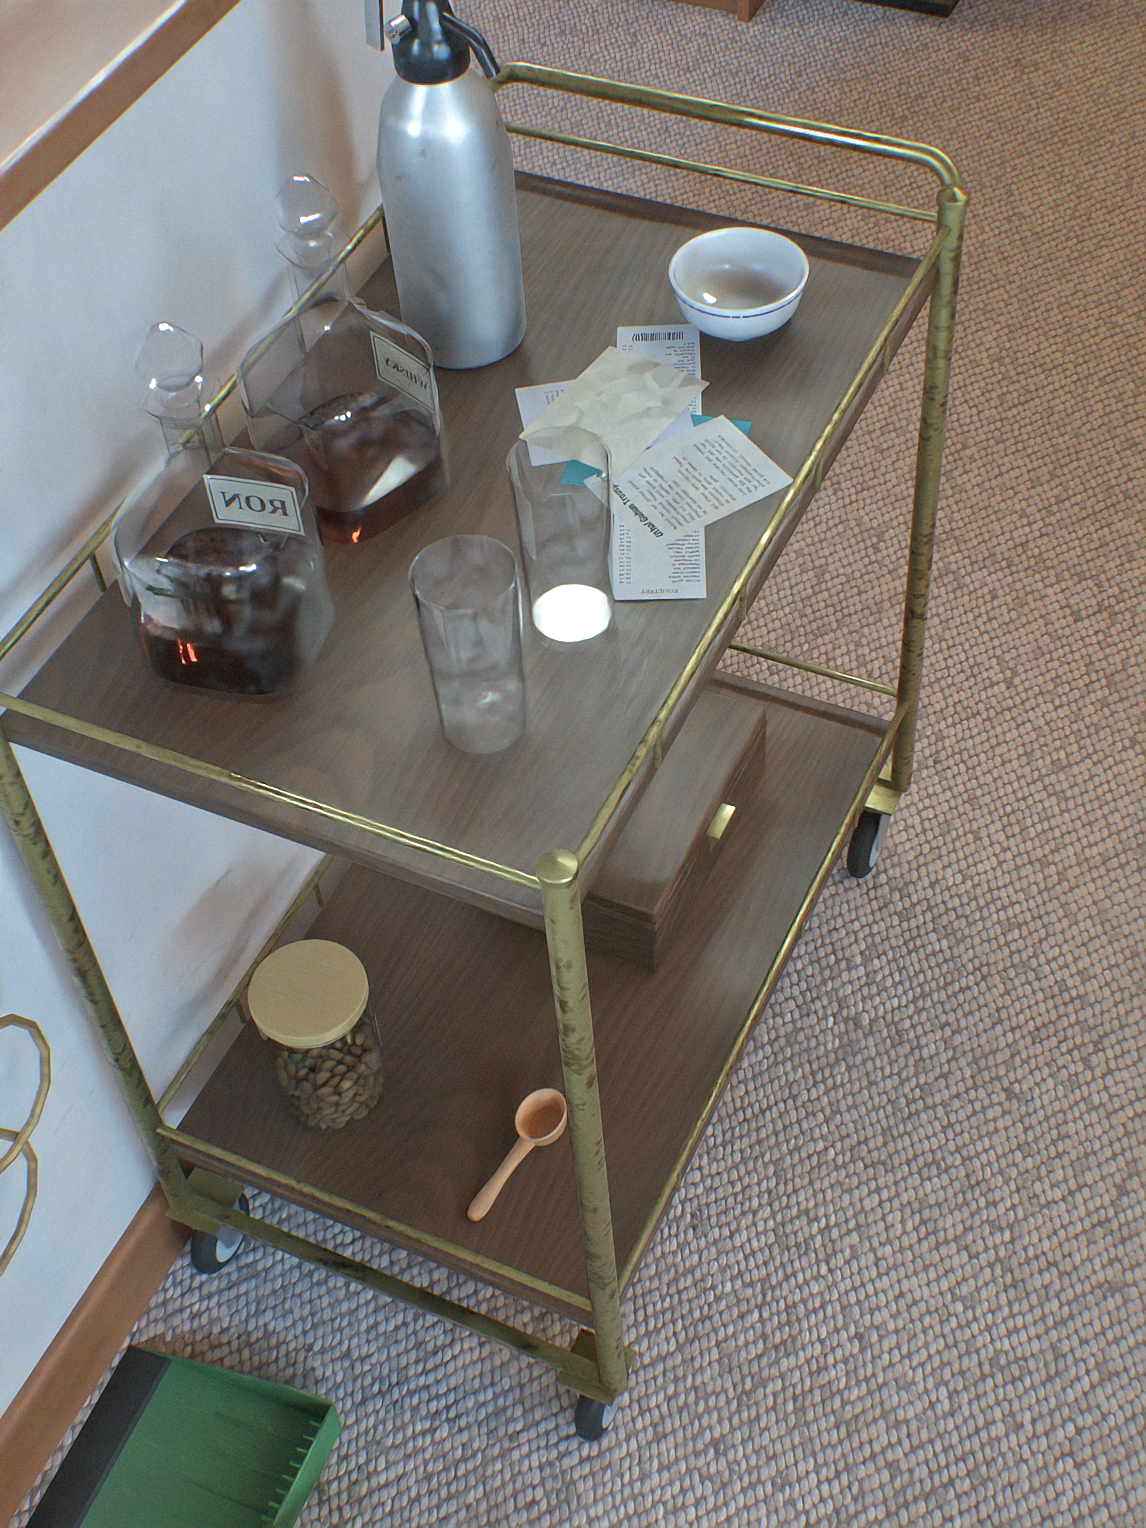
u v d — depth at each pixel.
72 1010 1.670
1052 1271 1.883
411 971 1.897
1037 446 2.600
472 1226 1.726
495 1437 1.815
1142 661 2.355
